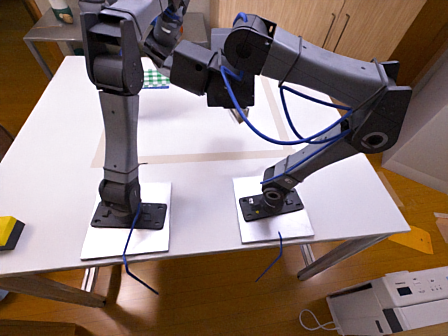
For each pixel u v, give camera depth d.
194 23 1.428
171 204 0.659
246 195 0.685
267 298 1.322
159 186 0.678
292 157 0.508
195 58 0.341
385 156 2.044
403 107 0.306
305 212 0.667
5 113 2.034
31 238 0.569
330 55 0.321
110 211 0.607
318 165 0.452
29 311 1.191
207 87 0.370
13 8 3.313
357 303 1.058
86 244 0.561
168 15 0.545
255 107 0.966
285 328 1.241
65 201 0.637
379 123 0.334
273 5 1.104
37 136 0.769
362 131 0.352
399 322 0.833
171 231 0.611
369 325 0.989
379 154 2.125
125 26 0.365
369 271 1.465
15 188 0.647
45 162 0.709
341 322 1.196
